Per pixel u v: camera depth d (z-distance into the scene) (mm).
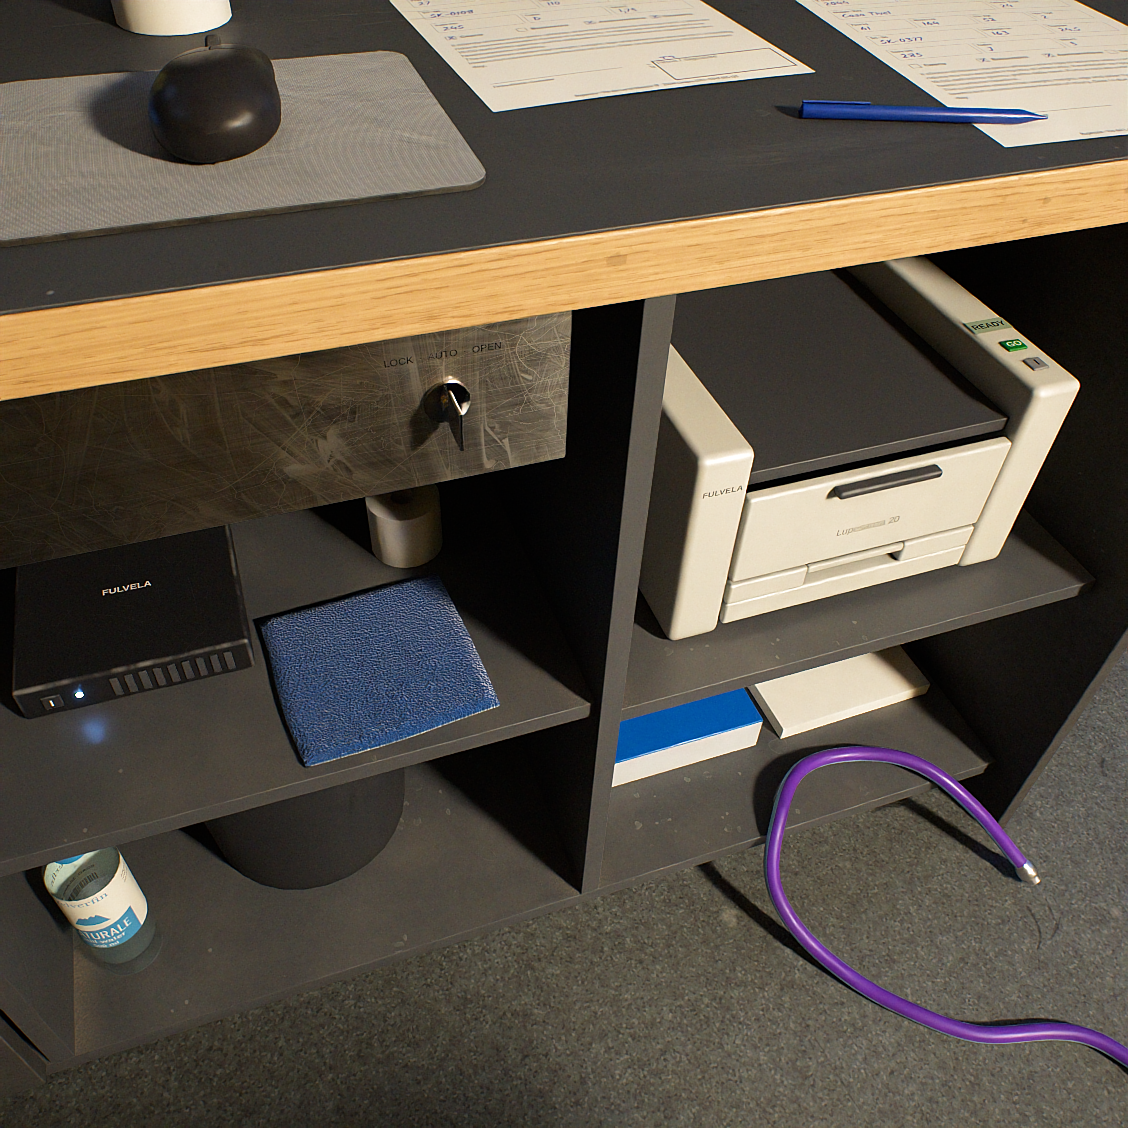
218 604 832
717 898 1150
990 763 1176
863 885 1168
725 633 907
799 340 932
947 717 1221
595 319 627
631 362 585
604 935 1115
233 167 476
